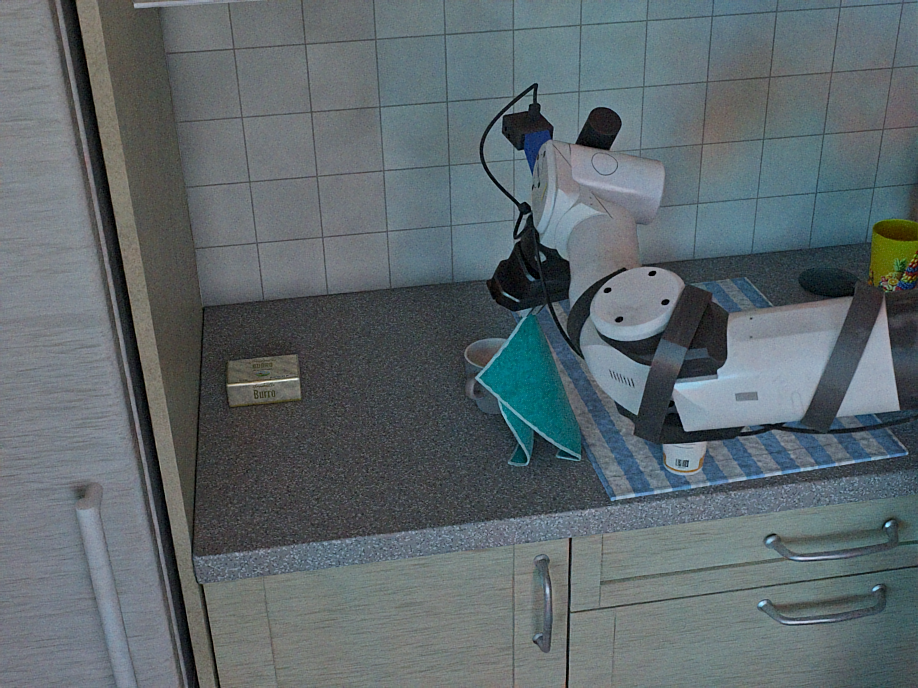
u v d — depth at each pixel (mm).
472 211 1886
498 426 1581
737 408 923
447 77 1775
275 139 1777
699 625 1600
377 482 1481
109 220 1223
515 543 1430
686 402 934
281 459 1528
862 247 2020
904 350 869
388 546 1401
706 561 1557
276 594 1457
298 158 1797
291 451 1543
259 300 1900
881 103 1911
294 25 1702
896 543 1536
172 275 1481
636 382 978
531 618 1544
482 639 1559
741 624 1612
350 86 1757
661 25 1790
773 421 934
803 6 1811
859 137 1934
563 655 1585
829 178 1961
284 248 1864
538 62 1786
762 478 1470
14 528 1246
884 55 1872
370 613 1506
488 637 1559
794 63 1854
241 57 1711
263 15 1688
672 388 929
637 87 1831
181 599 1497
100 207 1174
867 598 1627
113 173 1154
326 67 1738
